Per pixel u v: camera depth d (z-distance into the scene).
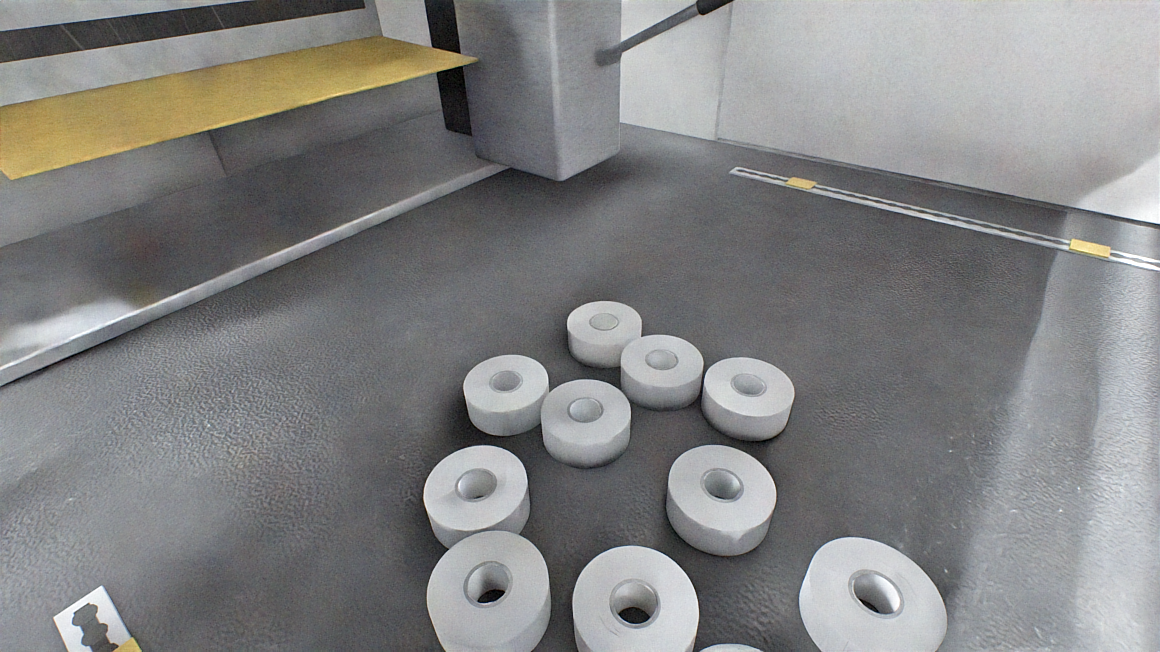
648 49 1.386
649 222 1.040
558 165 1.118
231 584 0.495
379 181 1.181
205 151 1.191
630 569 0.453
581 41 1.034
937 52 1.034
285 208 1.085
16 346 0.750
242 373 0.728
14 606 0.485
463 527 0.490
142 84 0.939
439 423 0.644
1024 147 1.019
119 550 0.526
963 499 0.540
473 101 1.182
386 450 0.614
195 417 0.665
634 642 0.408
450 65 1.053
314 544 0.524
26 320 0.800
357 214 1.052
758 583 0.480
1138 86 0.893
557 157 1.108
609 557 0.462
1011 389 0.658
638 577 0.448
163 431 0.649
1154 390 0.649
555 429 0.579
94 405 0.688
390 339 0.776
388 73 1.004
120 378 0.728
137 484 0.588
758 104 1.286
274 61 1.065
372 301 0.855
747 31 1.226
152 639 0.459
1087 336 0.732
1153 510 0.524
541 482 0.573
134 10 0.932
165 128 0.774
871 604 0.462
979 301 0.803
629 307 0.753
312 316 0.828
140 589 0.494
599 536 0.521
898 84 1.096
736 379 0.636
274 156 1.302
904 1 1.029
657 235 0.998
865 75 1.124
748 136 1.337
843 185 1.146
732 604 0.466
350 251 0.987
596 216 1.068
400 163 1.264
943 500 0.540
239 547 0.524
